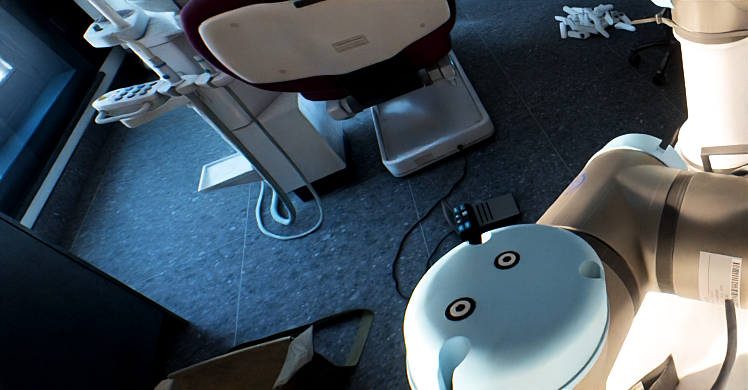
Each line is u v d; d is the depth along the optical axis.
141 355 1.392
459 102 2.361
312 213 1.963
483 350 0.130
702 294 0.213
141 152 2.343
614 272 0.190
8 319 1.118
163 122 2.527
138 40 1.462
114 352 1.320
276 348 1.312
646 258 0.210
